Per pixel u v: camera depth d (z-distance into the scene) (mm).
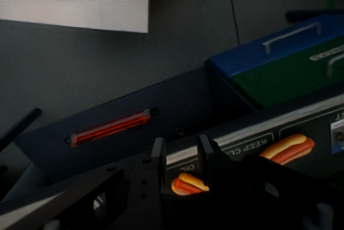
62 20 341
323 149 432
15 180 1476
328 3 1146
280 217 89
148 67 1195
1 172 1367
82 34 1068
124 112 1023
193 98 1032
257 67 635
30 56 1090
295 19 1079
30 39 1052
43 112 1251
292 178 86
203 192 84
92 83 1200
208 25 1122
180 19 1090
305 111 377
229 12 1103
